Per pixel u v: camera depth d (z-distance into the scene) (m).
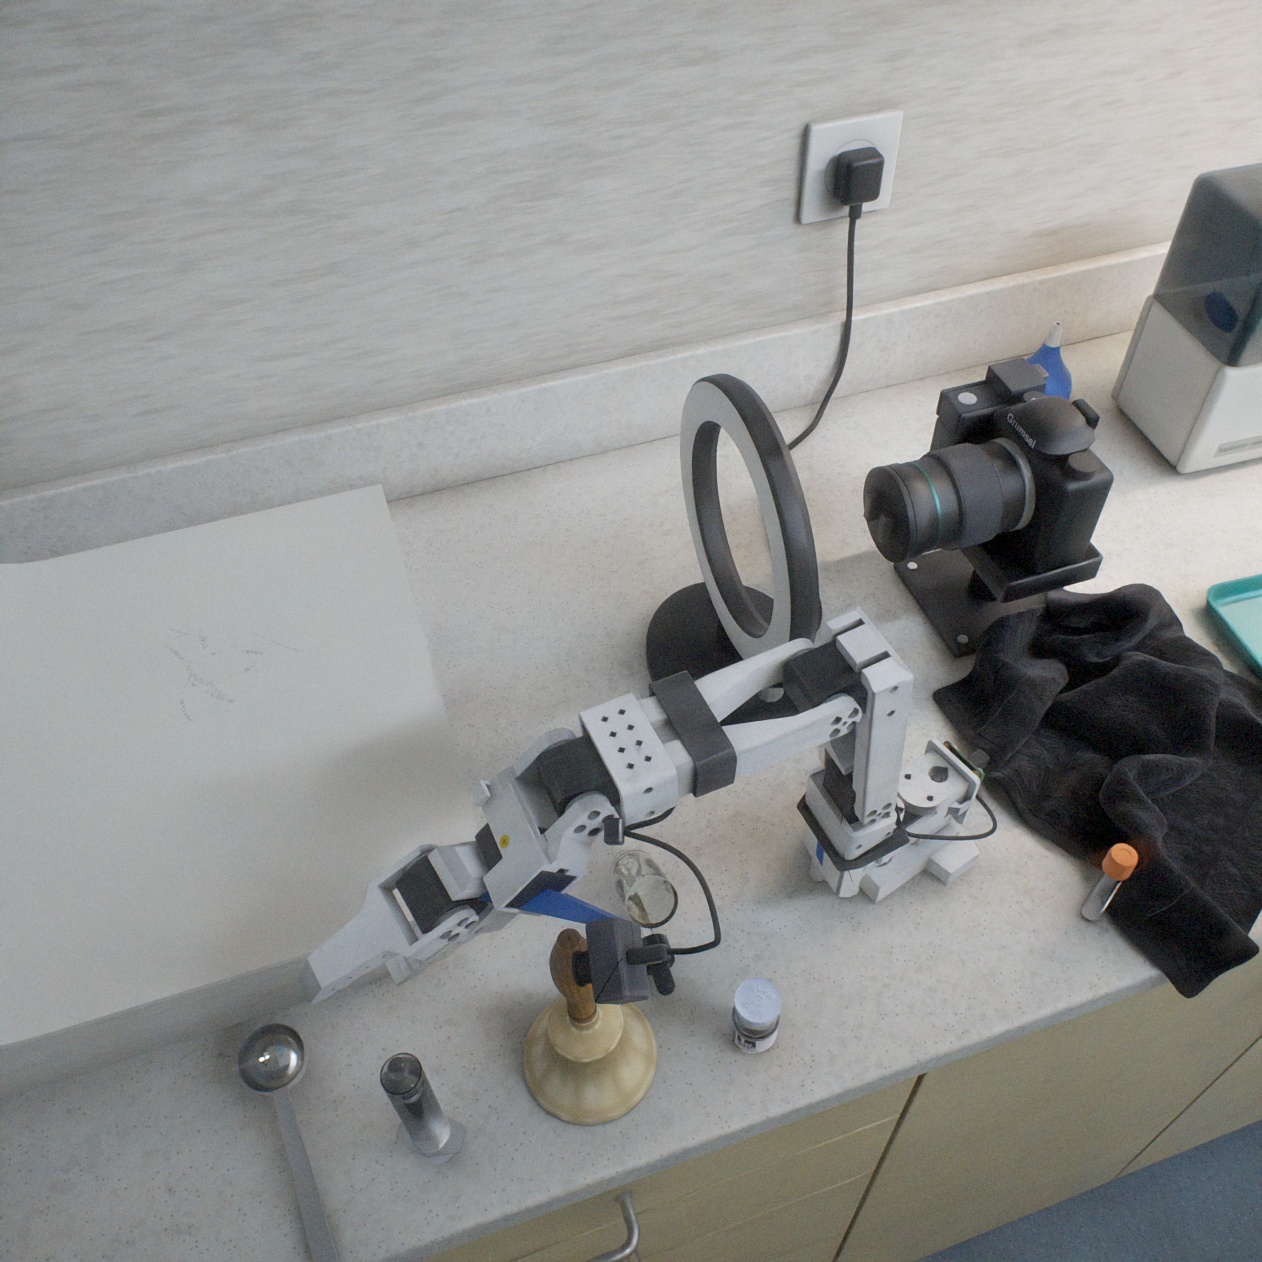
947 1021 0.698
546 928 0.742
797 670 0.563
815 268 1.006
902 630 0.908
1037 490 0.783
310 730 0.726
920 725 0.846
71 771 0.708
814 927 0.740
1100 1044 0.847
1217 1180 1.474
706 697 0.556
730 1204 0.828
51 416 0.869
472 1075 0.680
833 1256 1.125
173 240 0.803
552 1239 0.737
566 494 1.020
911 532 0.767
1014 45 0.911
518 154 0.841
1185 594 0.930
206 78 0.735
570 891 0.760
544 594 0.940
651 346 1.008
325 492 0.984
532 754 0.541
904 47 0.881
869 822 0.655
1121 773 0.759
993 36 0.899
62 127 0.728
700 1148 0.661
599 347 0.990
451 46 0.771
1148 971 0.717
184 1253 0.619
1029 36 0.909
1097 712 0.815
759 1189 0.824
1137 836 0.727
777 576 0.694
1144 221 1.094
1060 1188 1.291
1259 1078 1.195
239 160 0.779
